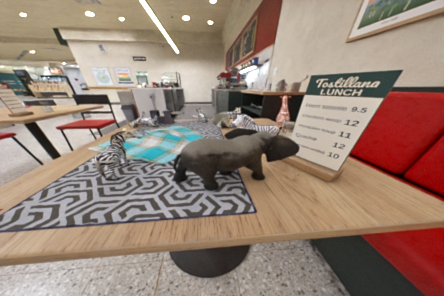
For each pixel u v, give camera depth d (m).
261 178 0.263
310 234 0.175
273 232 0.171
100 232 0.170
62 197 0.222
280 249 0.720
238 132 0.250
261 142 0.227
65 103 7.149
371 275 0.482
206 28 5.135
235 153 0.210
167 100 3.905
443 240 0.390
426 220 0.187
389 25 0.743
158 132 0.460
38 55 8.647
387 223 0.183
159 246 0.159
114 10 3.958
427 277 0.330
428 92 0.608
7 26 5.032
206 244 0.166
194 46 5.795
